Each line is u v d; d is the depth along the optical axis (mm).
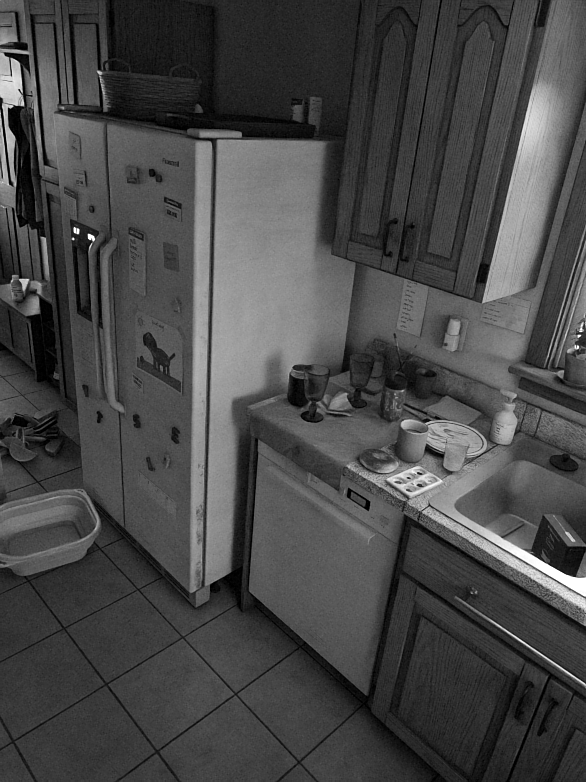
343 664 2022
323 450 1771
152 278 1930
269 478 2053
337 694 2108
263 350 2082
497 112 1461
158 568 2529
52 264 3132
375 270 2259
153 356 2050
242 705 2040
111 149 1909
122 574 2521
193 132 1621
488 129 1487
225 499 2243
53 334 3862
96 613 2330
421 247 1719
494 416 1892
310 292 2136
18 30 3747
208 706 2026
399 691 1824
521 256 1698
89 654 2165
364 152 1775
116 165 1912
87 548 2538
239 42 2457
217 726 1966
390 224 1762
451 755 1722
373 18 1633
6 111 4194
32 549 2599
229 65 2530
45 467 3138
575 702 1380
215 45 2559
